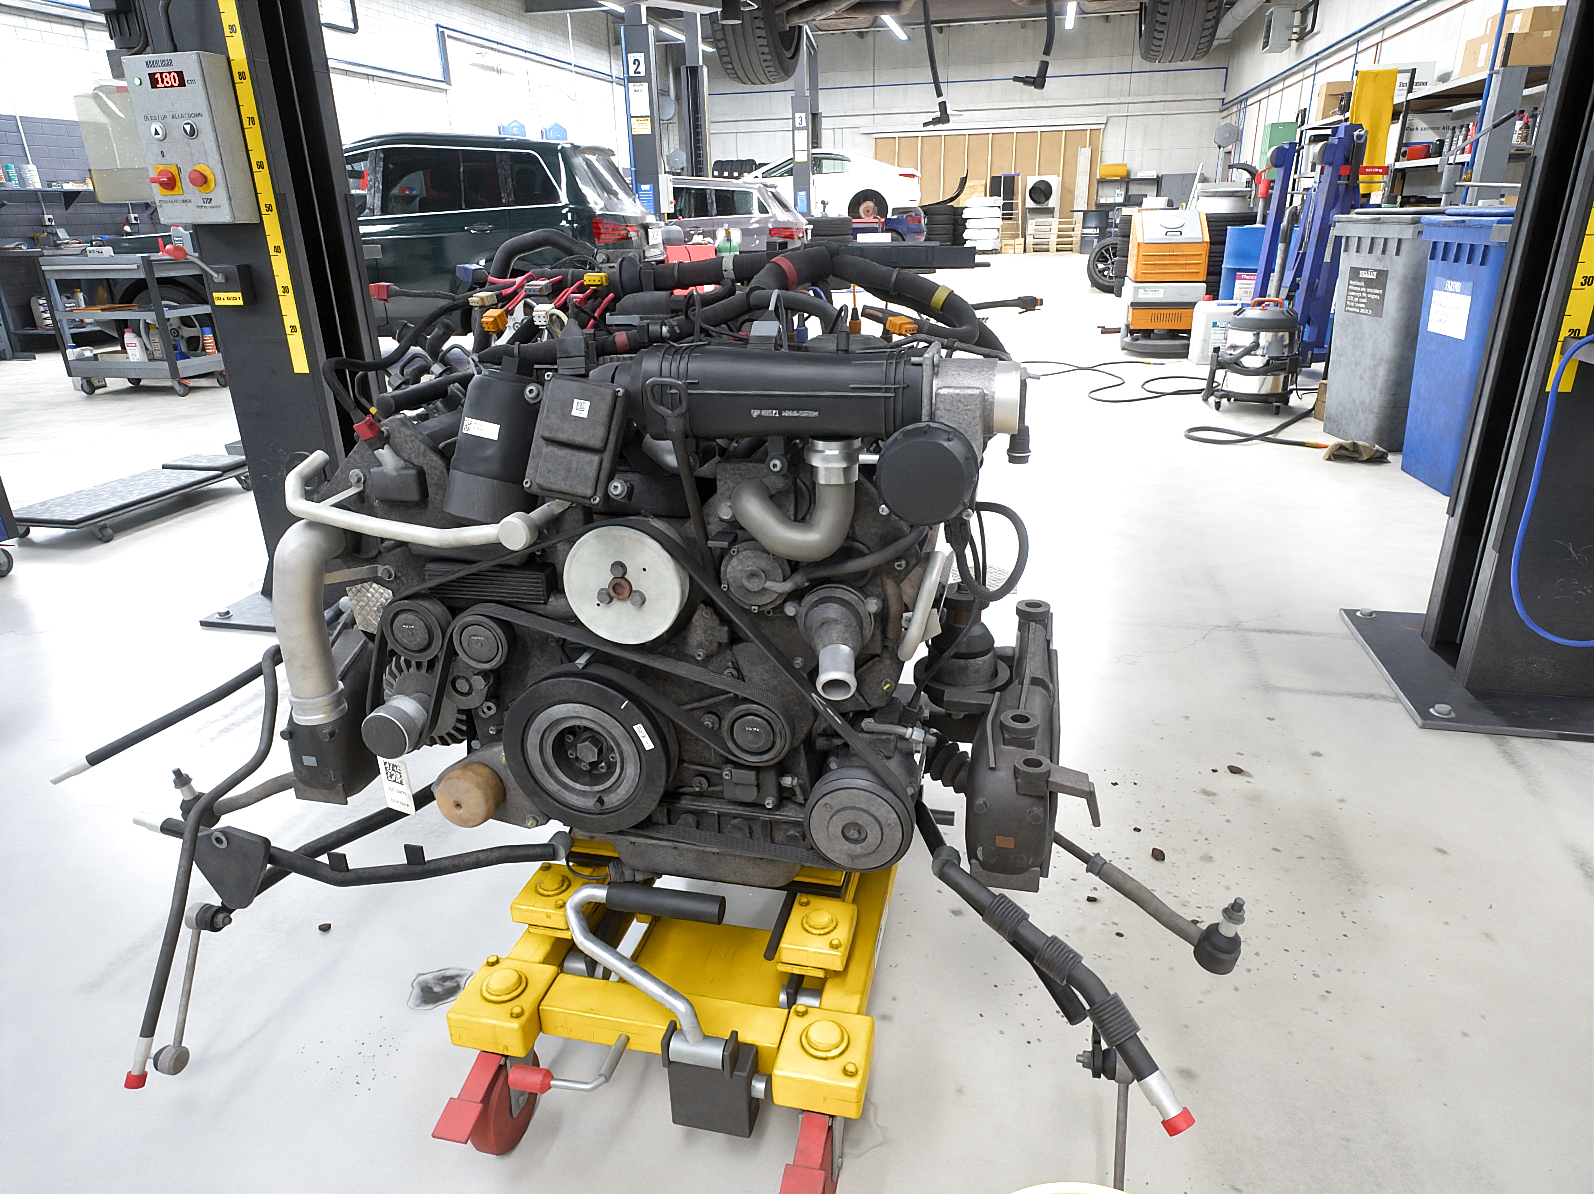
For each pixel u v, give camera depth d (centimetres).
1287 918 158.8
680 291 890.8
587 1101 129.2
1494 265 343.4
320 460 111.3
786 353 90.1
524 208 688.6
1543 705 218.6
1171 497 385.3
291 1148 123.6
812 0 393.7
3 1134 126.5
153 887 173.0
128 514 396.9
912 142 2436.0
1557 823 181.0
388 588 114.9
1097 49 2278.2
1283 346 516.6
